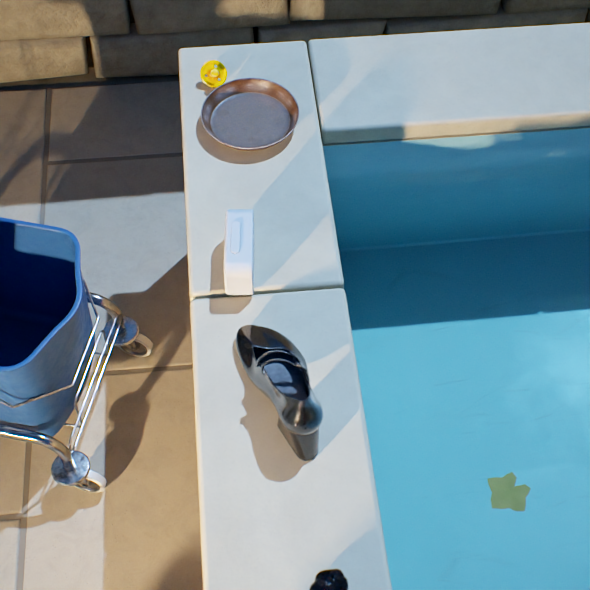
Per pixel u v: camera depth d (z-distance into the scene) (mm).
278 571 1345
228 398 1498
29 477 1987
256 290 1616
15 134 2525
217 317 1582
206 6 2466
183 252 2311
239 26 2527
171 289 2250
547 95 1874
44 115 2564
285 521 1386
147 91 2617
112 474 1991
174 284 2258
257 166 1767
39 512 1944
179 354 2151
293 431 1382
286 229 1685
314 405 1373
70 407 1911
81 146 2504
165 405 2081
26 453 2017
